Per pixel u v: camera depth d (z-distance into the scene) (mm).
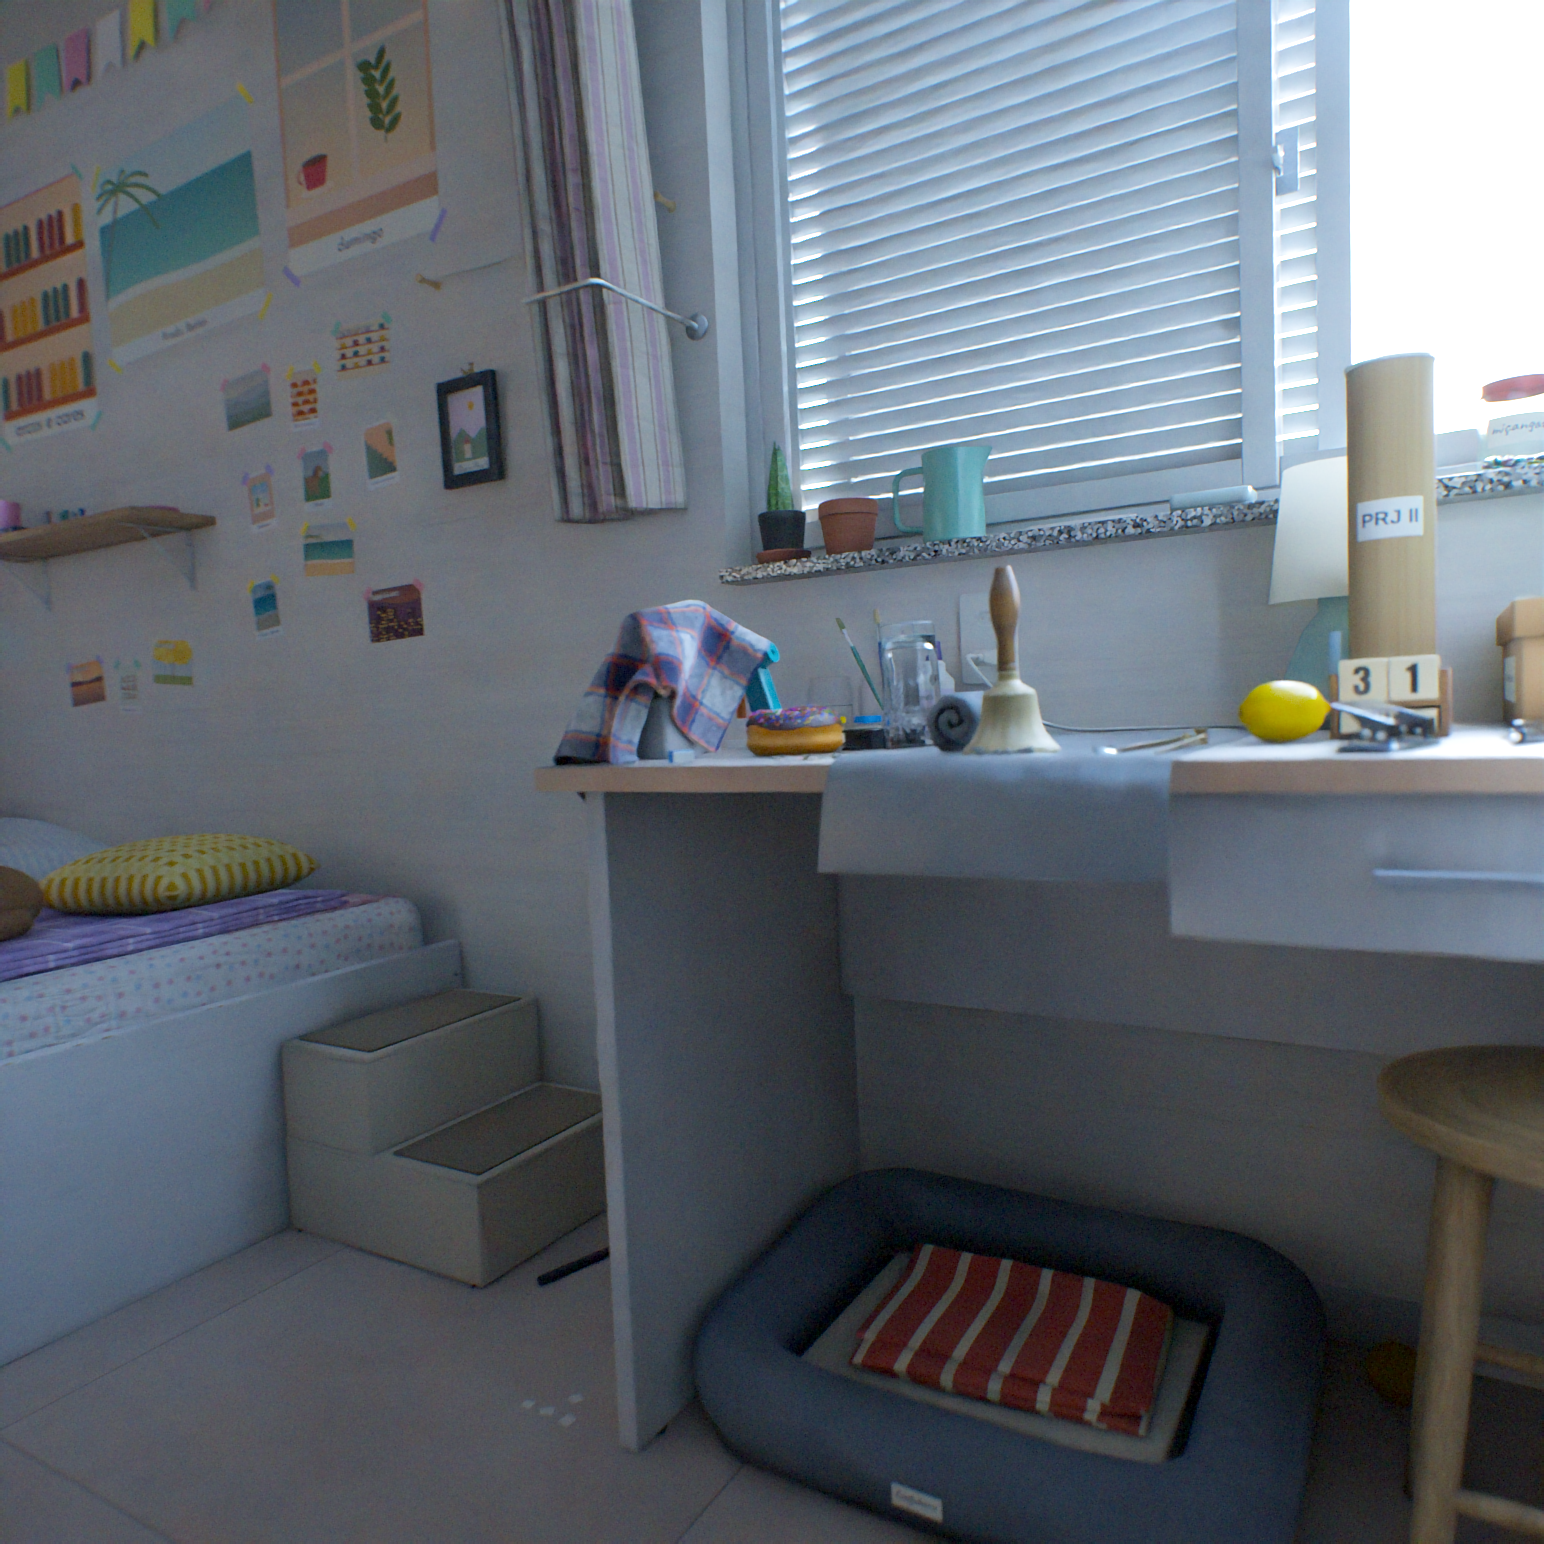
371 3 2021
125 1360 1418
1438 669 920
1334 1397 1234
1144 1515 938
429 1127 1737
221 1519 1126
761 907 1401
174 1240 1606
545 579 1909
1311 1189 1345
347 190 2090
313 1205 1725
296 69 2137
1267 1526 931
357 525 2147
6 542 2488
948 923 1490
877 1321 1253
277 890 2214
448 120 1947
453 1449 1212
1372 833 781
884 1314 1266
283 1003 1756
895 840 889
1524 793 699
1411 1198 1291
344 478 2156
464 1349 1401
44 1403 1338
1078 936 1399
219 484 2362
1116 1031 1453
